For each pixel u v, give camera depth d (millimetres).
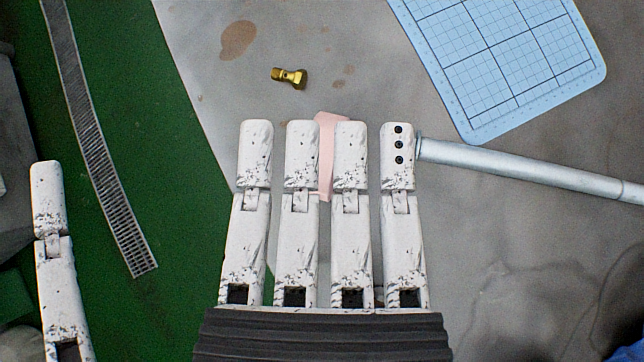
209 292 1289
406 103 325
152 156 1281
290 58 337
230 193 1244
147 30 1248
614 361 307
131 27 1258
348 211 150
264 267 139
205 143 1244
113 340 1396
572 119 301
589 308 311
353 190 152
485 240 324
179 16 351
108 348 1407
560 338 318
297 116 341
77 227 1371
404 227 142
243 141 153
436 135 323
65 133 1346
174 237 1293
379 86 327
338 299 125
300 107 339
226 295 125
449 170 324
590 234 306
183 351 1335
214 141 355
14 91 1284
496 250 323
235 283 128
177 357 1343
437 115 322
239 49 344
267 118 345
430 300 336
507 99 307
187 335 1324
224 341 99
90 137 1328
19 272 1450
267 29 338
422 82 321
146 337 1359
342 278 130
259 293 128
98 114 1309
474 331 332
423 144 301
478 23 305
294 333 101
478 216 323
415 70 321
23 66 1370
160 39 1242
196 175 1258
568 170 286
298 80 319
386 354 95
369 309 114
